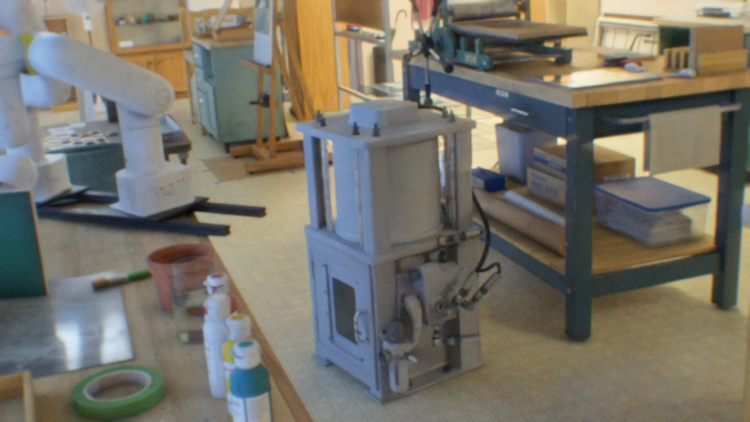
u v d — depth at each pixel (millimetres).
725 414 2633
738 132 3157
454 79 3838
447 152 2887
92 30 9072
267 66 5707
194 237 1740
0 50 1613
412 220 2785
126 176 1828
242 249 4362
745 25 4770
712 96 3104
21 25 1789
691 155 2980
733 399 2715
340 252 2828
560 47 3568
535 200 4025
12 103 1639
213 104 6388
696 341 3112
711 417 2621
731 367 2913
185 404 1089
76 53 1598
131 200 1825
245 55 6335
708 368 2915
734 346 3059
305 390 2921
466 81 3725
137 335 1298
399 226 2777
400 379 2749
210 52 6633
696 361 2967
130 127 1801
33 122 1970
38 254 1447
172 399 1103
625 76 3127
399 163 2721
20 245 1440
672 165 2967
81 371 1193
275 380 1137
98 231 1815
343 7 6897
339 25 7422
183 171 1862
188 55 7312
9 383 1112
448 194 2927
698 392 2768
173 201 1855
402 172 2731
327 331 3022
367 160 2614
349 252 2780
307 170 2945
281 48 9225
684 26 5189
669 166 2964
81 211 1895
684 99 3068
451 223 2952
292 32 7507
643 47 6587
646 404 2714
